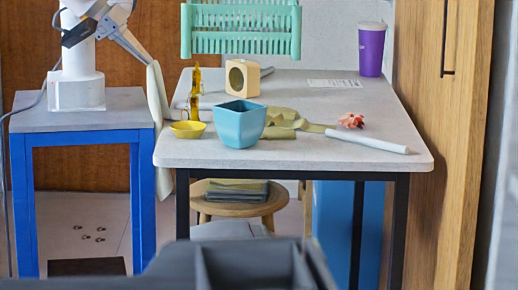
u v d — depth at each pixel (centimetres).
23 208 218.7
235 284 87.3
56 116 221.7
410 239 246.6
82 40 208.5
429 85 223.8
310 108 240.4
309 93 255.8
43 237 352.8
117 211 380.9
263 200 264.5
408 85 254.7
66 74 227.1
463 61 186.9
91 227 363.7
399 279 211.6
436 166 213.9
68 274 246.1
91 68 227.7
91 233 357.9
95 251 341.5
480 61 177.4
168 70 385.8
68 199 393.0
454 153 194.4
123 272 248.3
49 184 400.4
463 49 186.9
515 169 71.7
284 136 212.6
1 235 353.3
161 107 225.6
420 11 236.7
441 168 207.8
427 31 226.9
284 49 267.5
